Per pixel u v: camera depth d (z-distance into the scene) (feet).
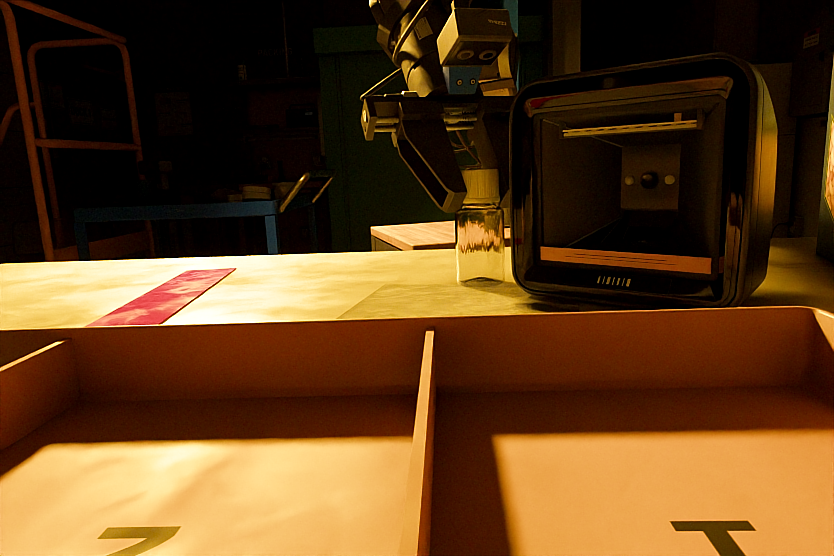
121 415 0.739
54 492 0.565
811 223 12.074
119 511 0.527
